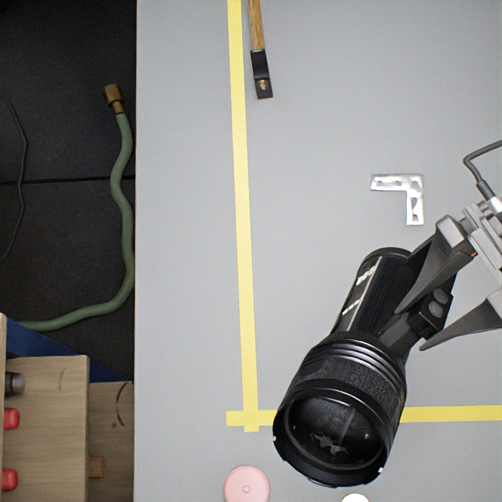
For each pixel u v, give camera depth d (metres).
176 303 1.149
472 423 1.090
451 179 1.154
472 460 1.081
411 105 1.179
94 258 1.930
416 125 1.172
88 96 2.008
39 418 1.242
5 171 1.987
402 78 1.187
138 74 1.218
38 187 1.973
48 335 1.903
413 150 1.166
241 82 1.204
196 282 1.153
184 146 1.192
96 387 1.568
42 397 1.247
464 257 0.707
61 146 1.989
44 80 2.025
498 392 1.095
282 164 1.176
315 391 0.702
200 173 1.182
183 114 1.201
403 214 1.150
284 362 1.123
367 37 1.203
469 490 1.074
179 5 1.235
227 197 1.173
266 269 1.149
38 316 1.913
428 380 1.104
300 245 1.152
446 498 1.074
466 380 1.101
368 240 1.146
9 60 2.042
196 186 1.179
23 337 1.263
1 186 1.981
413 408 1.099
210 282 1.151
